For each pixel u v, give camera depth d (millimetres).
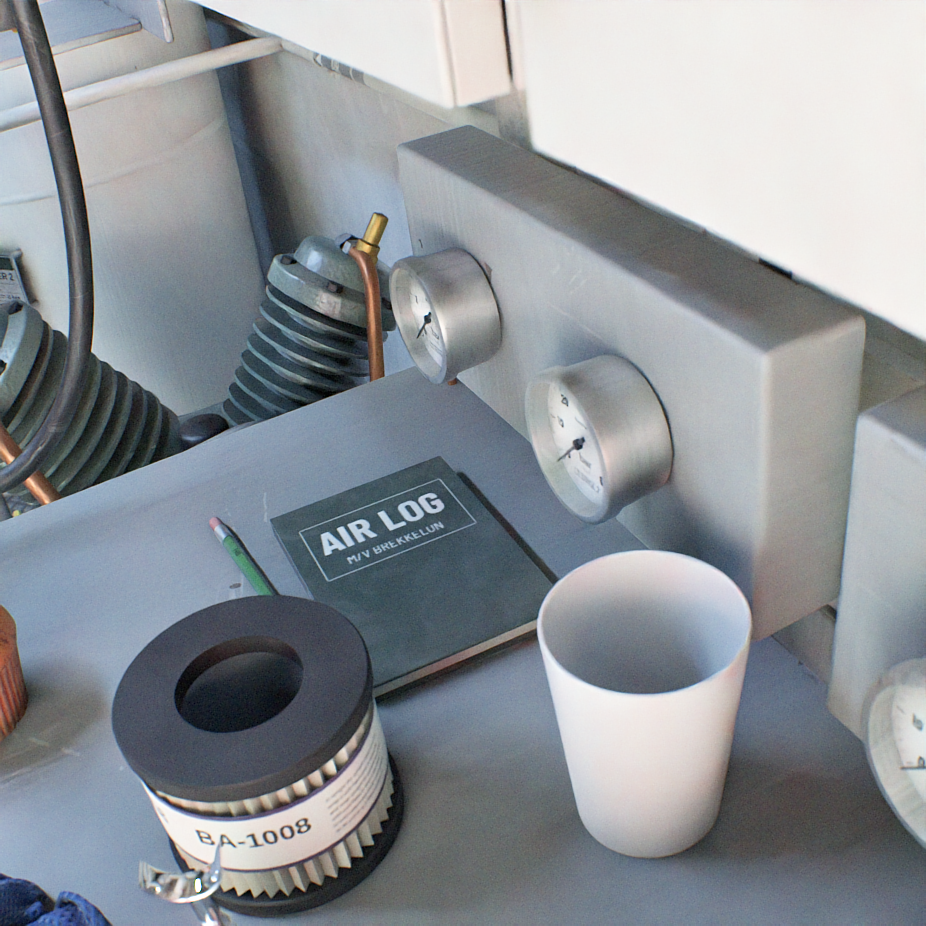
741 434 377
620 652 424
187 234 1318
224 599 567
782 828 409
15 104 1146
